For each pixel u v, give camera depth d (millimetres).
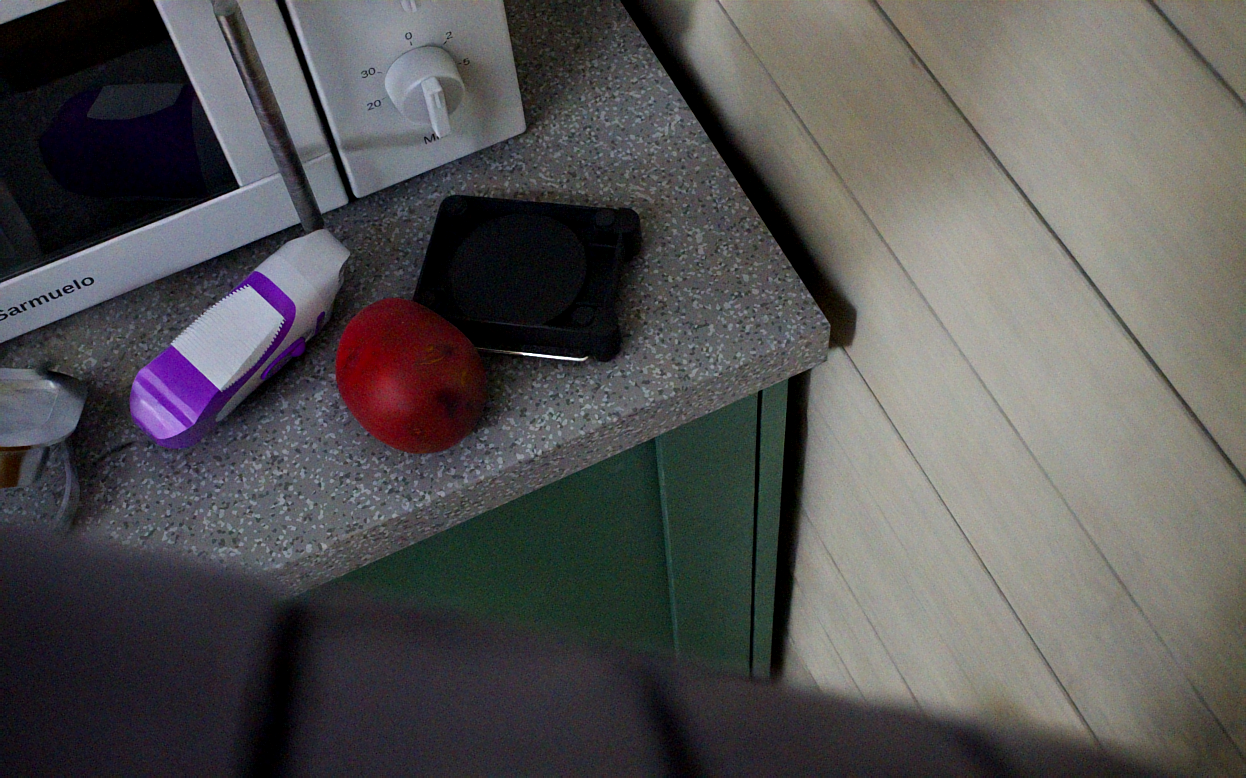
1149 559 641
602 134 925
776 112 850
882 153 732
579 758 75
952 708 1008
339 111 827
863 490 988
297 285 806
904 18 650
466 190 910
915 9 636
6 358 871
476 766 72
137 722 68
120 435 840
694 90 979
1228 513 563
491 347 848
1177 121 492
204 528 808
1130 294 566
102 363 865
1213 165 483
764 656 1410
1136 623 680
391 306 801
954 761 89
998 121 608
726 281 865
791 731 86
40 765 64
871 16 679
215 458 829
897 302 795
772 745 84
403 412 774
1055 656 789
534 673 85
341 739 71
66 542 87
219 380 786
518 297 848
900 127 699
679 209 893
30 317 851
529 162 917
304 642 82
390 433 784
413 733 73
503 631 92
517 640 89
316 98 839
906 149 703
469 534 968
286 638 86
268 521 808
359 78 814
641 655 98
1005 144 611
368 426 789
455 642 86
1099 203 560
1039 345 656
